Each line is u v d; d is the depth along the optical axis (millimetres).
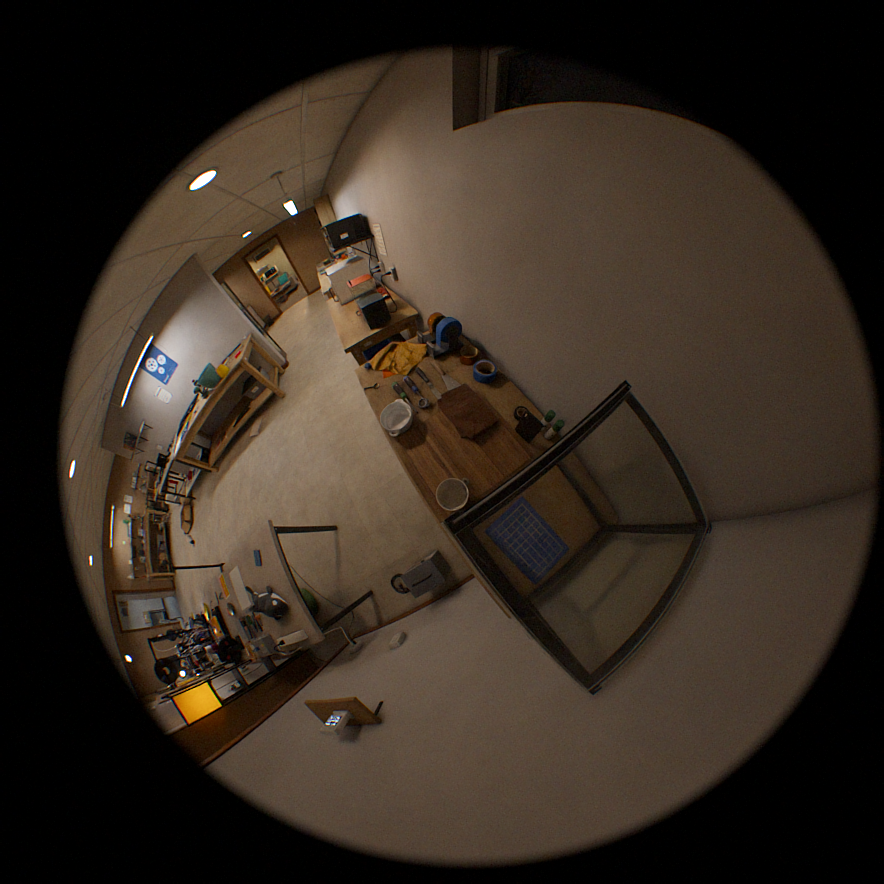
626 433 421
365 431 1667
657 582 263
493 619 605
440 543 1384
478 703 223
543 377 602
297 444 1616
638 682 96
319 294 2885
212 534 1128
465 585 1178
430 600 1211
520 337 568
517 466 653
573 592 480
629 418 389
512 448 674
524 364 644
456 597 1047
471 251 428
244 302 1684
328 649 962
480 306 616
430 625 810
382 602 1203
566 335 415
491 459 660
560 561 553
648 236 94
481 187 193
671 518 364
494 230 307
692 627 104
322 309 2547
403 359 790
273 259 2438
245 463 1520
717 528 200
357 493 1484
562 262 268
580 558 537
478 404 693
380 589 1240
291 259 1806
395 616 1169
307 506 1421
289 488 1463
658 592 238
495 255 383
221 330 784
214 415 1343
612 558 487
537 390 673
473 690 274
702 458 230
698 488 257
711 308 90
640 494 460
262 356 1508
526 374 671
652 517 439
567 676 205
